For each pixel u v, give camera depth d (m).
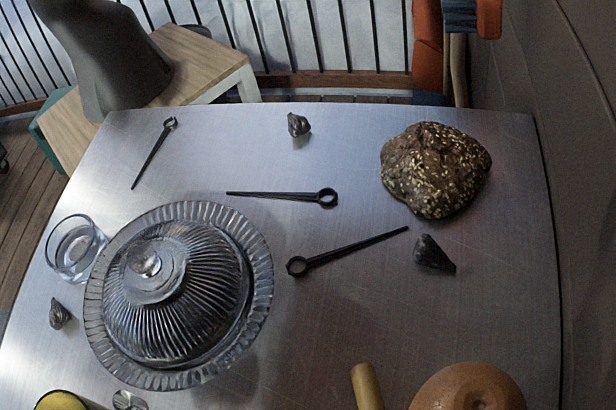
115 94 0.844
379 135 0.509
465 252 0.407
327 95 1.935
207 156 0.533
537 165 0.450
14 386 0.385
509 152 0.467
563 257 0.372
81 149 0.851
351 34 1.784
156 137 0.573
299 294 0.411
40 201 1.882
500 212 0.425
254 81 0.984
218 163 0.523
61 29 0.714
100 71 0.804
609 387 0.218
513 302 0.369
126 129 0.597
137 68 0.845
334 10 1.760
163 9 1.962
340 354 0.372
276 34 1.853
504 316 0.363
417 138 0.445
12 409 0.368
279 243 0.446
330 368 0.366
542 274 0.378
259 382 0.367
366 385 0.326
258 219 0.467
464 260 0.403
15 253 1.719
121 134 0.593
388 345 0.369
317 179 0.485
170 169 0.532
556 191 0.410
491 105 0.843
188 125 0.574
